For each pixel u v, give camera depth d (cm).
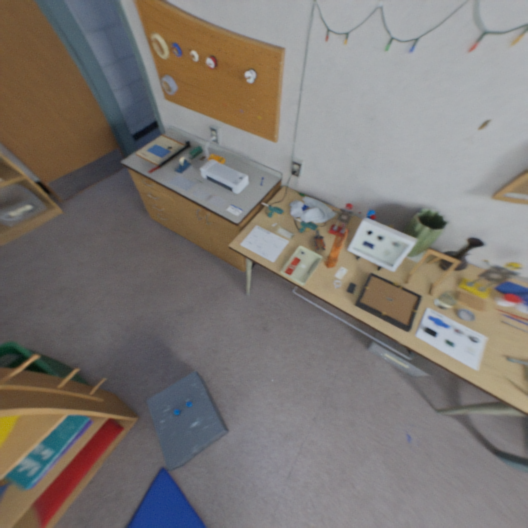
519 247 156.3
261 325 229.4
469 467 183.3
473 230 160.1
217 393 201.1
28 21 244.4
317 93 154.4
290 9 138.4
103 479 177.9
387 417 192.9
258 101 175.8
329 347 219.3
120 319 233.3
